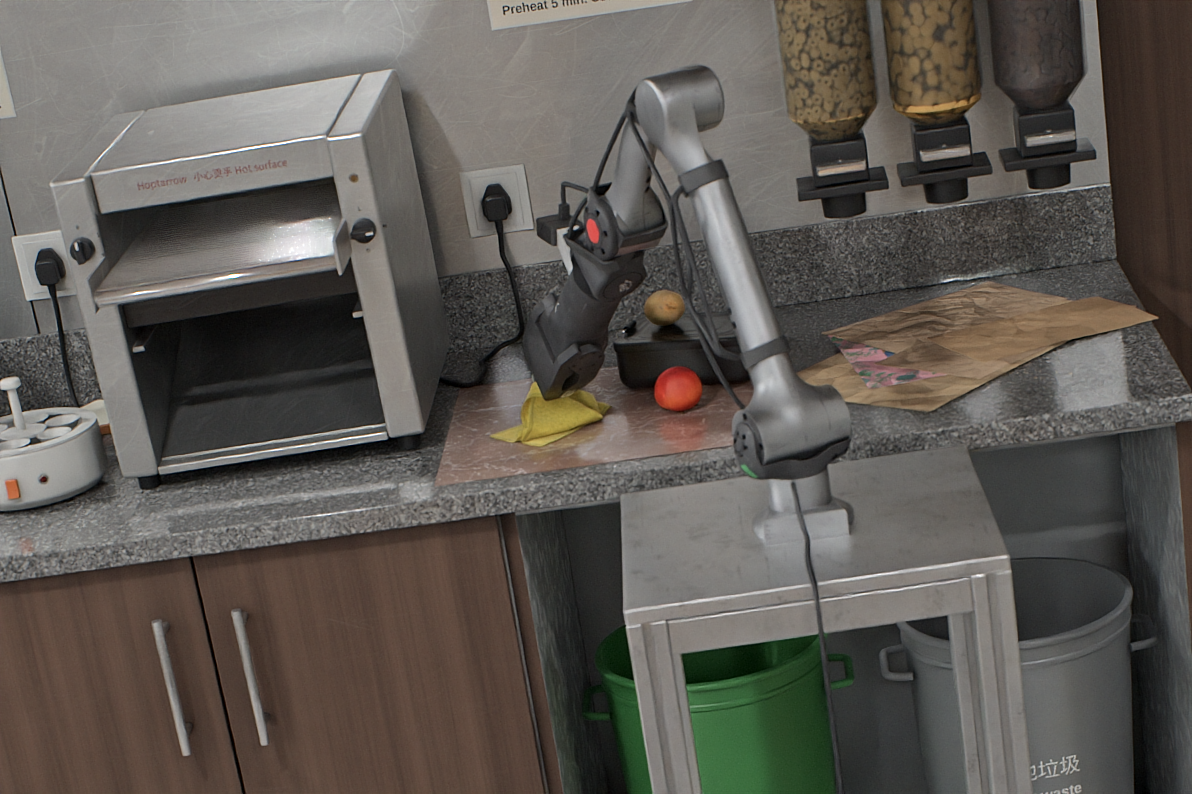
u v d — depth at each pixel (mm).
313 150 3207
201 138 3303
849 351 3465
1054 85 3300
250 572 3243
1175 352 3765
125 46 3594
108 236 3267
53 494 3345
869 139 3640
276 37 3589
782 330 3612
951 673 3448
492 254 3704
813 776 3535
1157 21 3586
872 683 3939
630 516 3027
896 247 3686
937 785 3571
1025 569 3653
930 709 3511
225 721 3320
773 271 3700
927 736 3548
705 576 2822
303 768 3345
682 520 2990
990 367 3317
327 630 3272
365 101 3352
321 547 3230
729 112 3627
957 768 3516
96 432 3390
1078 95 3616
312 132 3221
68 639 3278
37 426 3404
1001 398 3214
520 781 3351
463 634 3274
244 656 3239
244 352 3515
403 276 3331
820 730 3530
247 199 3502
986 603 2772
